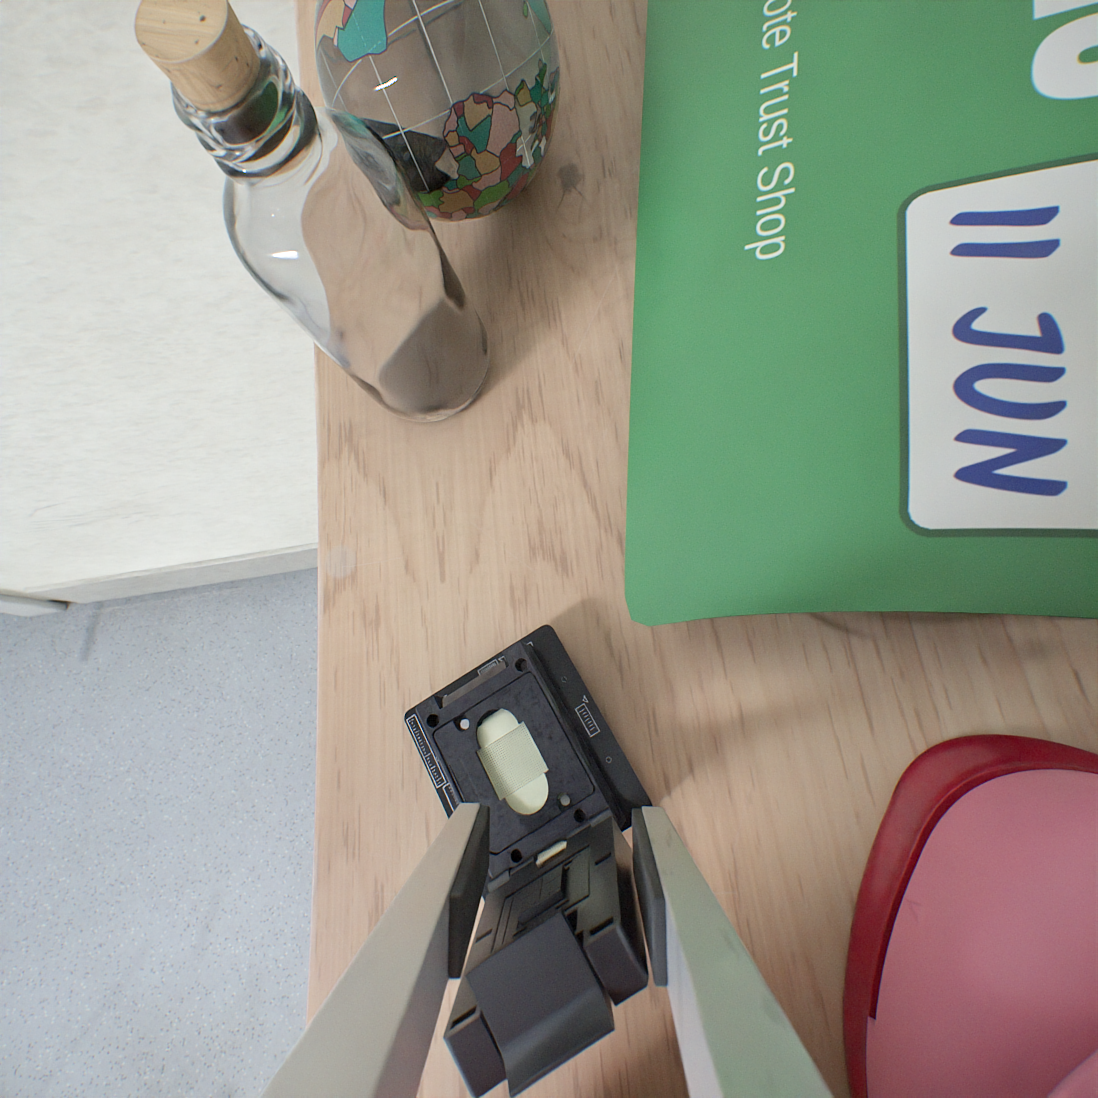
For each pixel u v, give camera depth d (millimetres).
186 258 411
